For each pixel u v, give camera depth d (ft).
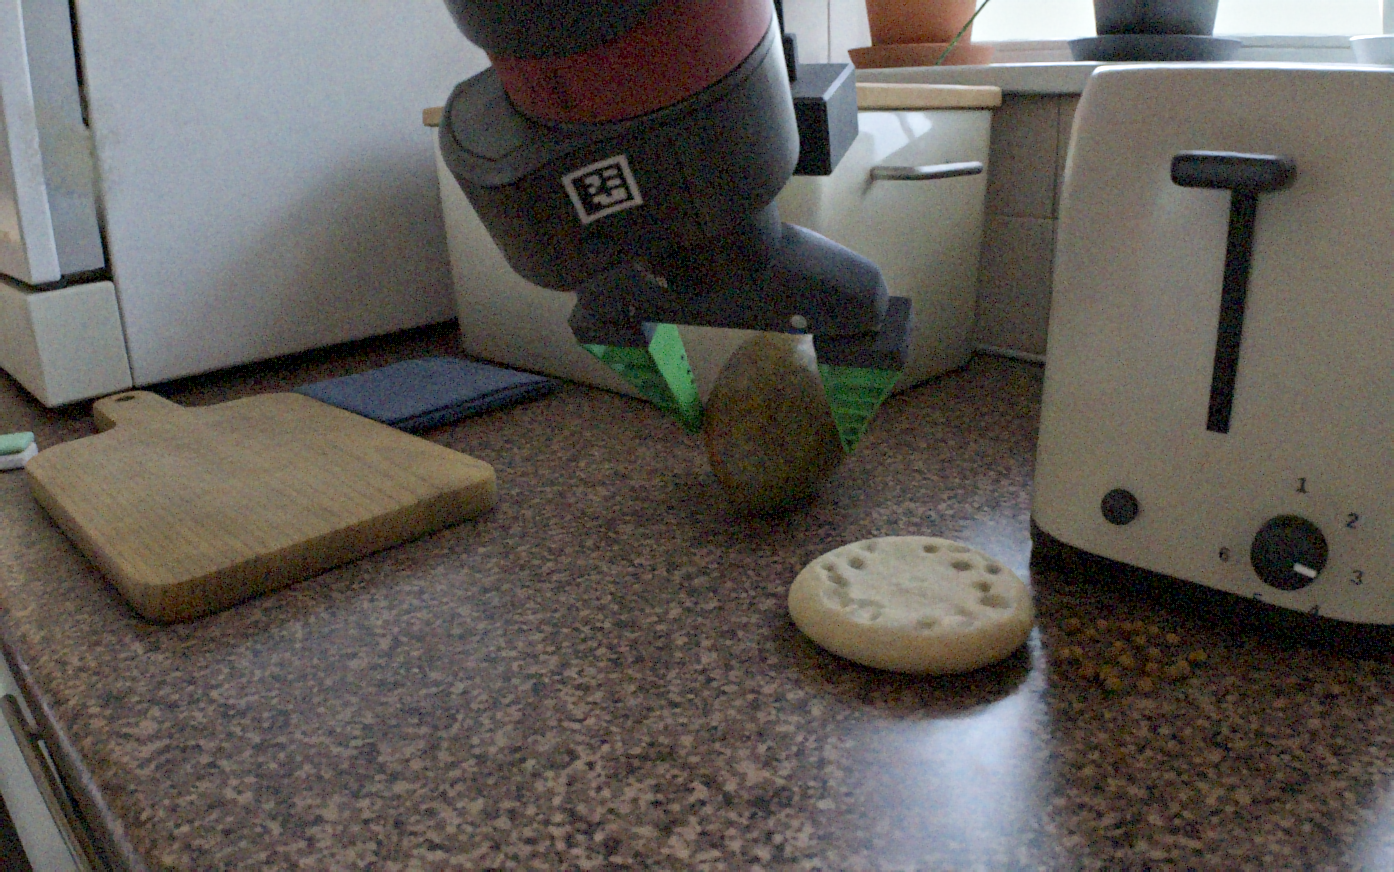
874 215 1.818
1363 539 0.947
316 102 2.312
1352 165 0.877
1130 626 1.080
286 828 0.813
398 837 0.805
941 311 2.075
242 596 1.215
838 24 2.880
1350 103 0.874
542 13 0.752
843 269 1.130
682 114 0.862
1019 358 2.274
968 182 2.038
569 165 0.885
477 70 2.617
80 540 1.348
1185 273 1.013
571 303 2.104
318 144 2.341
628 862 0.776
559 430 1.874
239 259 2.259
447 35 2.528
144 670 1.061
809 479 1.407
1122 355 1.085
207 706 0.994
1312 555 0.947
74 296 2.000
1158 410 1.067
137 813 0.825
